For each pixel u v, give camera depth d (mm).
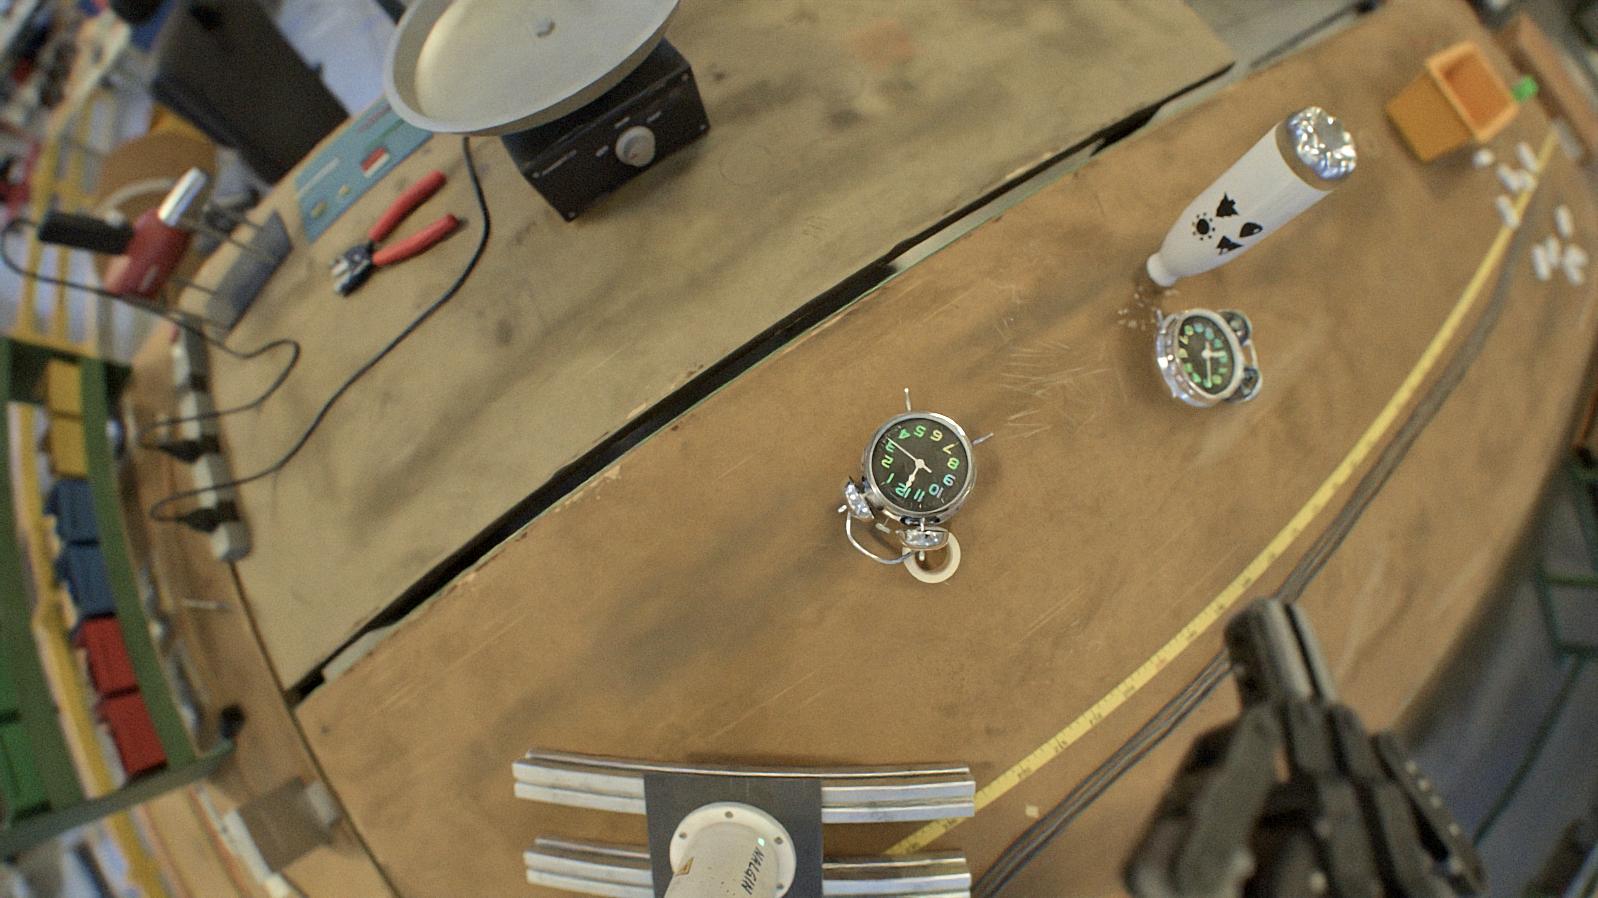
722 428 488
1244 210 329
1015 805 445
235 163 925
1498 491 478
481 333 500
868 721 456
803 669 462
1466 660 1271
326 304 507
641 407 490
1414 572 467
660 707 457
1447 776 1215
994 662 462
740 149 524
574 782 408
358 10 1618
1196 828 82
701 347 497
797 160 522
